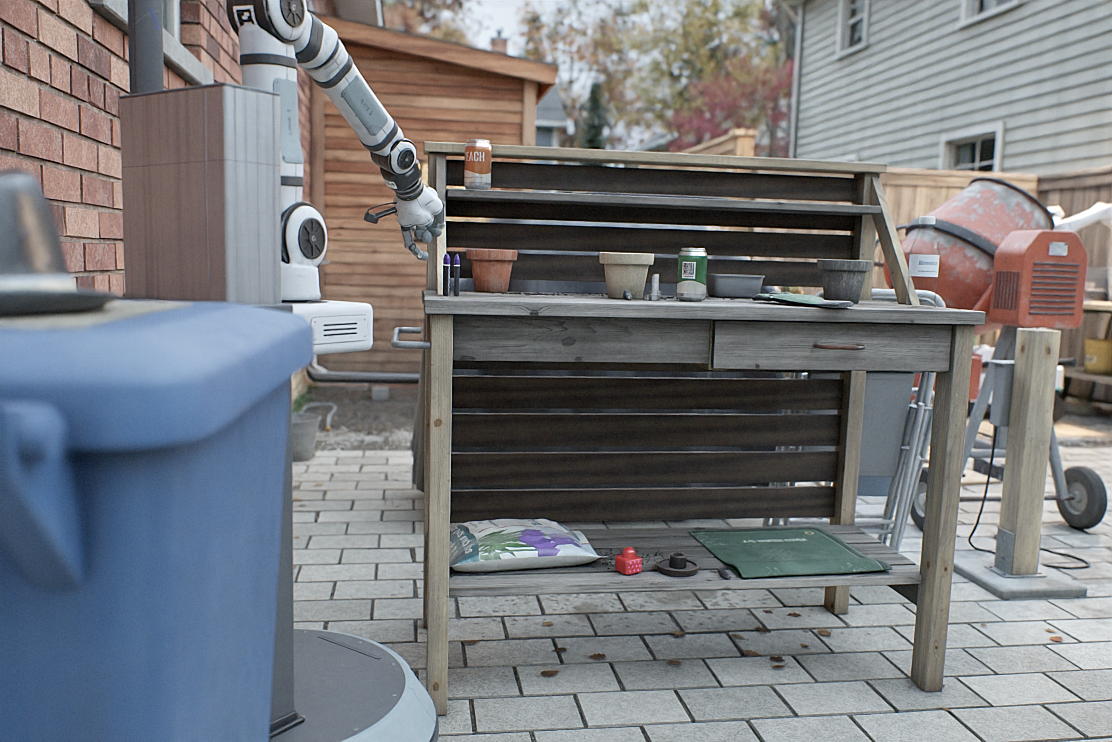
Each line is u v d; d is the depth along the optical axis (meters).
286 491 1.415
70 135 1.999
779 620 2.642
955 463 2.149
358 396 6.466
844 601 2.697
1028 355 2.909
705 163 2.450
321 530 3.373
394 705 1.539
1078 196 7.340
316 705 1.531
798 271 2.585
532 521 2.340
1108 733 2.044
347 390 6.728
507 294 2.248
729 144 7.765
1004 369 2.982
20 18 1.718
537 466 2.546
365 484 4.053
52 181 1.884
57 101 1.908
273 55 1.440
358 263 6.939
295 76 1.490
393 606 2.667
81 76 2.040
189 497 0.684
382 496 3.872
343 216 6.877
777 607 2.749
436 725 1.633
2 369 0.578
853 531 2.592
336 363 7.011
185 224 1.354
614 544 2.412
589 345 2.012
